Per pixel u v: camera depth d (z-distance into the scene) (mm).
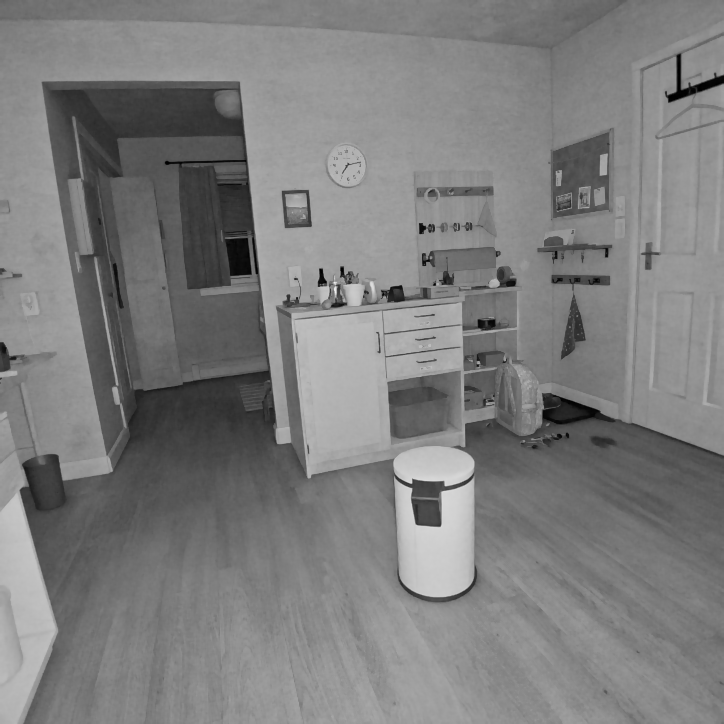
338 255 2827
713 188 2137
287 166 2647
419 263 2976
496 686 1149
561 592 1460
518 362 2820
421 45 2744
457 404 2655
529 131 3055
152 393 4434
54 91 2425
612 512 1882
